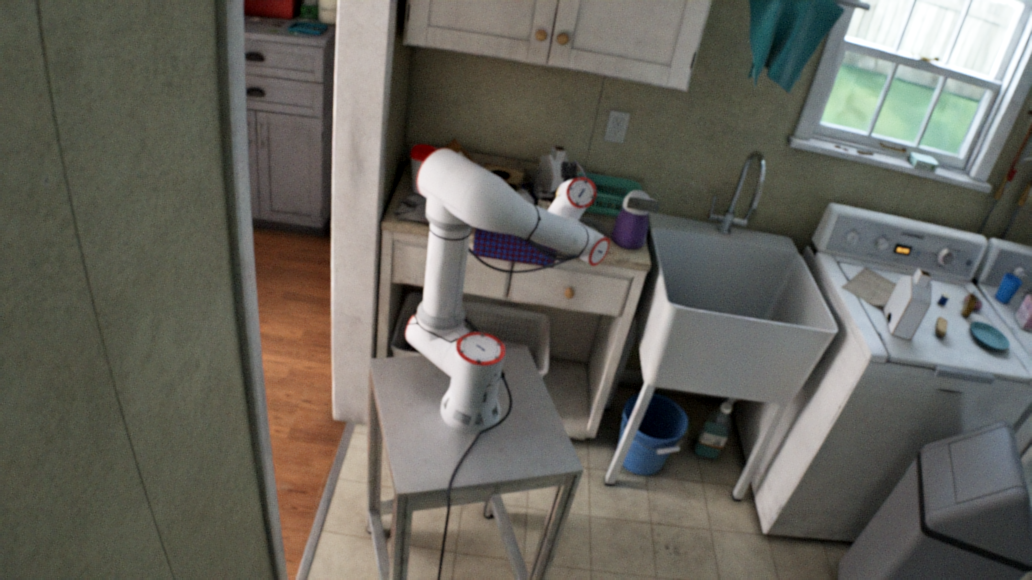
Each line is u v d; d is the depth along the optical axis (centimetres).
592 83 233.3
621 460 252.0
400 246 223.6
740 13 215.5
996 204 245.4
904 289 201.9
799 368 219.2
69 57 52.9
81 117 56.5
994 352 205.3
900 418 209.4
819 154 241.1
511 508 245.8
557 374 291.9
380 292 234.5
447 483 156.9
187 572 97.2
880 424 211.4
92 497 67.5
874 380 201.0
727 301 261.0
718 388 227.1
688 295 260.6
